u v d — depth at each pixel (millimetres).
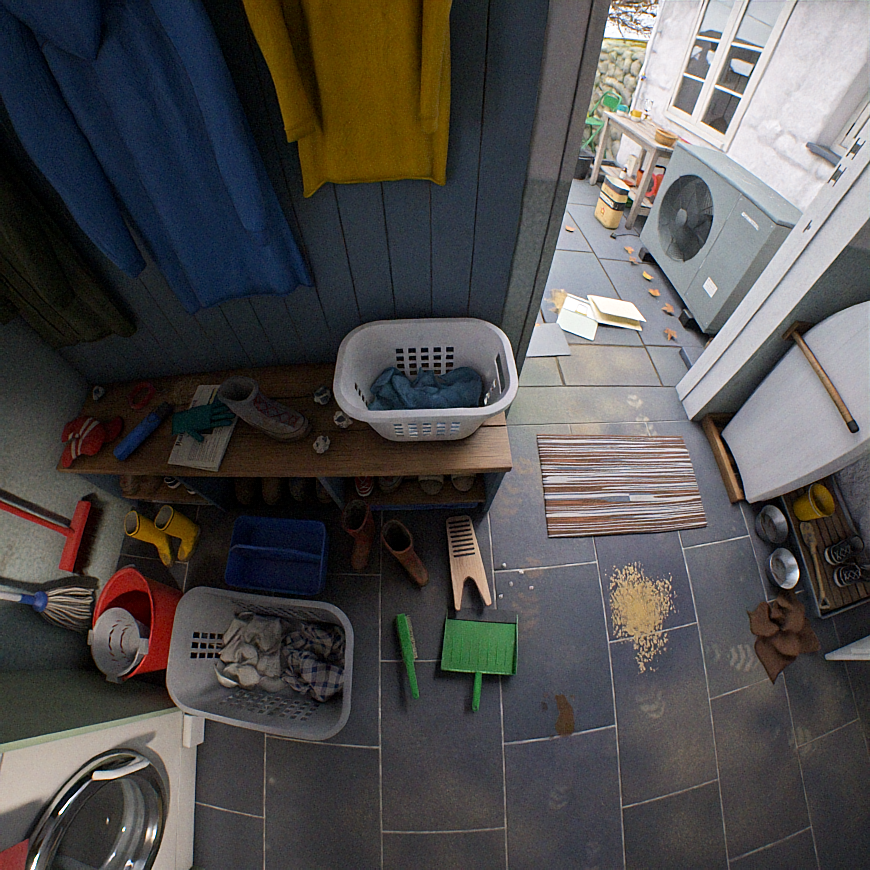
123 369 1071
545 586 1177
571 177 627
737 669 940
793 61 1020
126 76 321
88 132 376
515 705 976
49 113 319
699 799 728
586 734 903
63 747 443
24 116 298
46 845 314
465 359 979
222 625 1067
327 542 1237
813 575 1041
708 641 1011
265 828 752
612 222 2336
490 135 550
